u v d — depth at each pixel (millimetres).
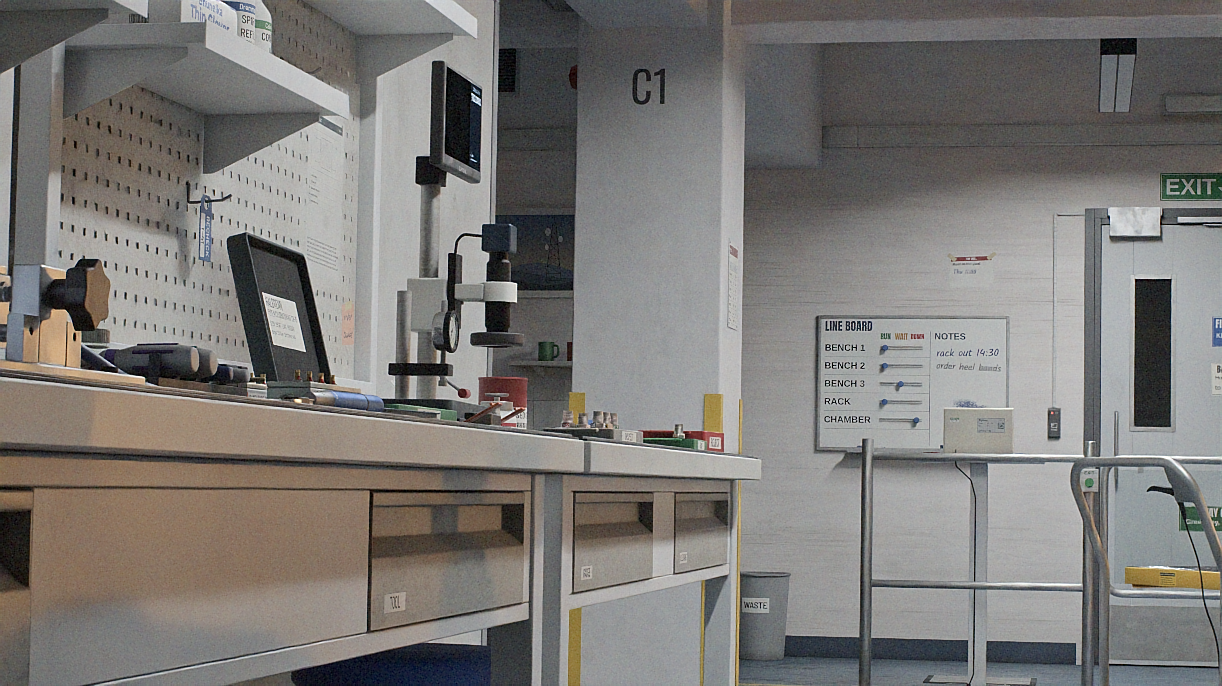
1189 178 11246
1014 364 11355
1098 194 11327
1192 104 11197
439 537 2461
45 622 1492
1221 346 11171
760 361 11585
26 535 1467
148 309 3530
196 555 1747
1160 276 11240
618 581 3318
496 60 5775
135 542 1634
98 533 1572
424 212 3892
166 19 3182
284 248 3296
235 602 1828
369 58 4514
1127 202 11299
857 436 11460
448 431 2263
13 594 1442
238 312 3906
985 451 9716
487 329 3865
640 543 3480
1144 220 11205
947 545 11366
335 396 2111
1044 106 11398
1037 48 11420
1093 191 11332
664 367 8012
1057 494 11283
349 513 2111
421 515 2410
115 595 1600
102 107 3358
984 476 9781
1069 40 11394
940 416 11391
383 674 3191
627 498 3379
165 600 1688
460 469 2487
